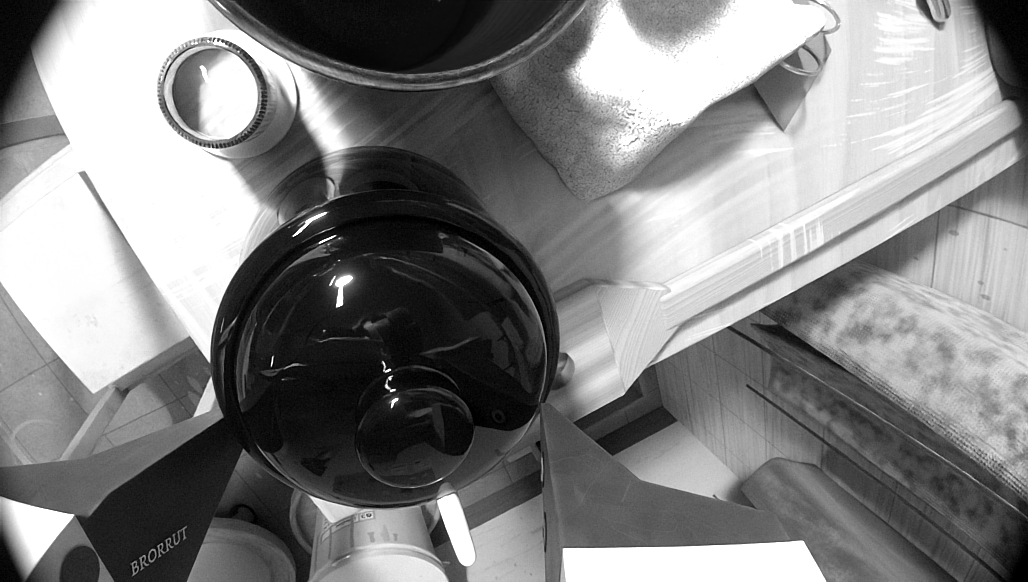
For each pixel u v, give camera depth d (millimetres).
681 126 190
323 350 97
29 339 860
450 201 111
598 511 80
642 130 191
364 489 113
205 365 1009
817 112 245
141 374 766
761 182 250
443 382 100
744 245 254
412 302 99
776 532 74
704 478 1238
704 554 68
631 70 177
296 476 109
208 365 1012
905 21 241
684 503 82
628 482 89
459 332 104
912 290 451
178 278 178
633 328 246
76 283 598
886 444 544
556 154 199
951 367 366
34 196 613
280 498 1195
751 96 229
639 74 178
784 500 742
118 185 159
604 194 220
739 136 235
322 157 160
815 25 188
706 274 247
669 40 193
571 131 191
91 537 72
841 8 225
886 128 266
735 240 260
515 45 86
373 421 91
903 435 388
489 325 107
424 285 100
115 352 649
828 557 656
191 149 164
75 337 622
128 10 139
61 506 73
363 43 163
